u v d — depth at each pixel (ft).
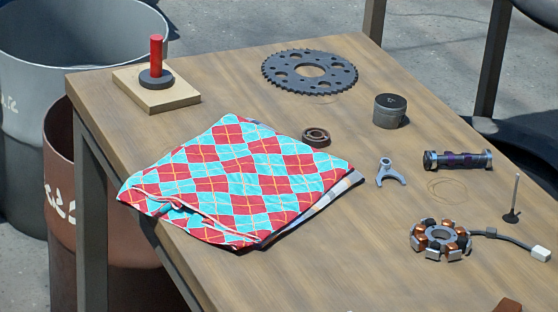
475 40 13.802
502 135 10.503
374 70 7.115
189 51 13.017
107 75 6.812
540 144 10.352
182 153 6.002
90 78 6.766
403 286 5.309
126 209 7.841
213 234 5.495
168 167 5.892
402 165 6.200
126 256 8.049
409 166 6.197
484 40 13.820
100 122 6.351
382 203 5.876
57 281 8.557
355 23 13.961
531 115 12.332
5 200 9.912
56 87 9.038
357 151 6.289
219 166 5.933
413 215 5.805
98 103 6.526
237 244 5.376
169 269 5.694
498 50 10.519
